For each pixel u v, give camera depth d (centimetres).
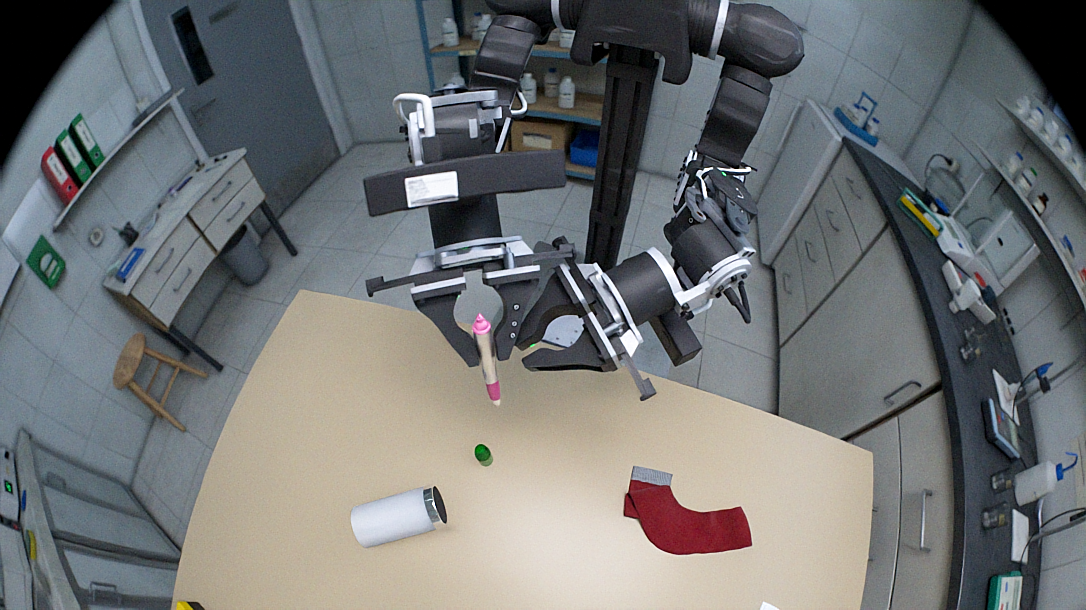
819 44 73.5
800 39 19.0
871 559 54.0
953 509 35.8
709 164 37.2
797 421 105.6
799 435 54.3
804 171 111.6
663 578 46.7
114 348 92.1
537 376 57.5
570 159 173.4
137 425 116.5
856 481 51.1
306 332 60.9
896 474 54.7
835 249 93.9
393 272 156.6
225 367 139.2
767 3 67.4
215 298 154.9
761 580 46.0
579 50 30.7
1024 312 40.2
